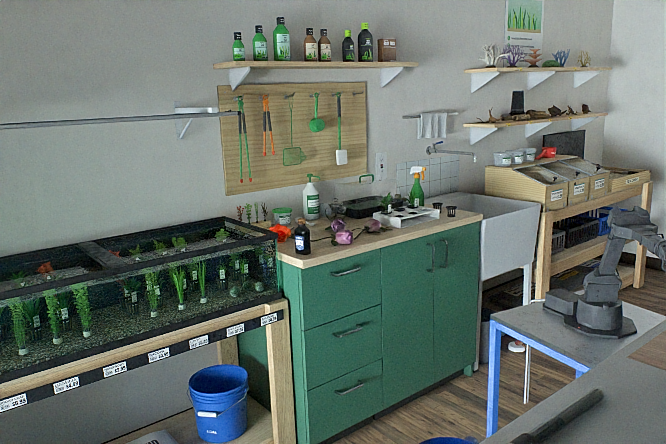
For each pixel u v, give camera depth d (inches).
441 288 103.85
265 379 96.98
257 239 81.62
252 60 98.00
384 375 97.58
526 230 119.55
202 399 86.51
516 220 116.19
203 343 77.02
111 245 85.40
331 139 111.10
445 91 131.11
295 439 90.98
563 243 139.89
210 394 85.76
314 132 106.92
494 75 130.82
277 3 99.34
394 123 122.26
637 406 41.77
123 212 87.94
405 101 123.33
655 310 146.04
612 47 176.49
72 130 81.37
